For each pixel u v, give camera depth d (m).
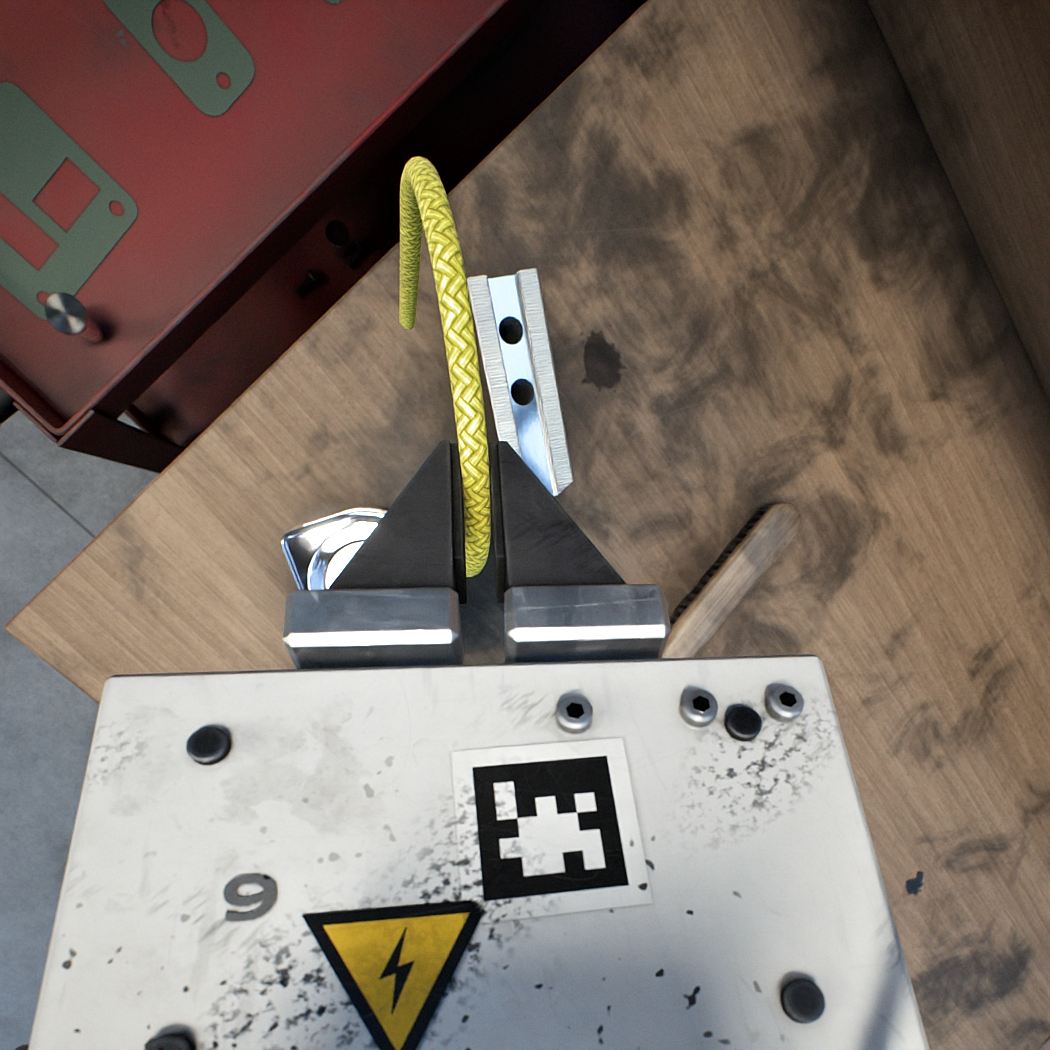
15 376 0.480
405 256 0.210
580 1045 0.097
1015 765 0.677
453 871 0.106
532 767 0.113
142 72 0.455
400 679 0.118
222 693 0.114
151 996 0.095
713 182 0.472
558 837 0.109
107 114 0.457
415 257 0.210
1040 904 0.740
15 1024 1.410
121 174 0.467
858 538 0.571
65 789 1.303
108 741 0.109
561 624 0.127
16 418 1.126
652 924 0.105
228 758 0.110
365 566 0.134
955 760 0.659
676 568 0.544
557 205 0.455
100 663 0.473
